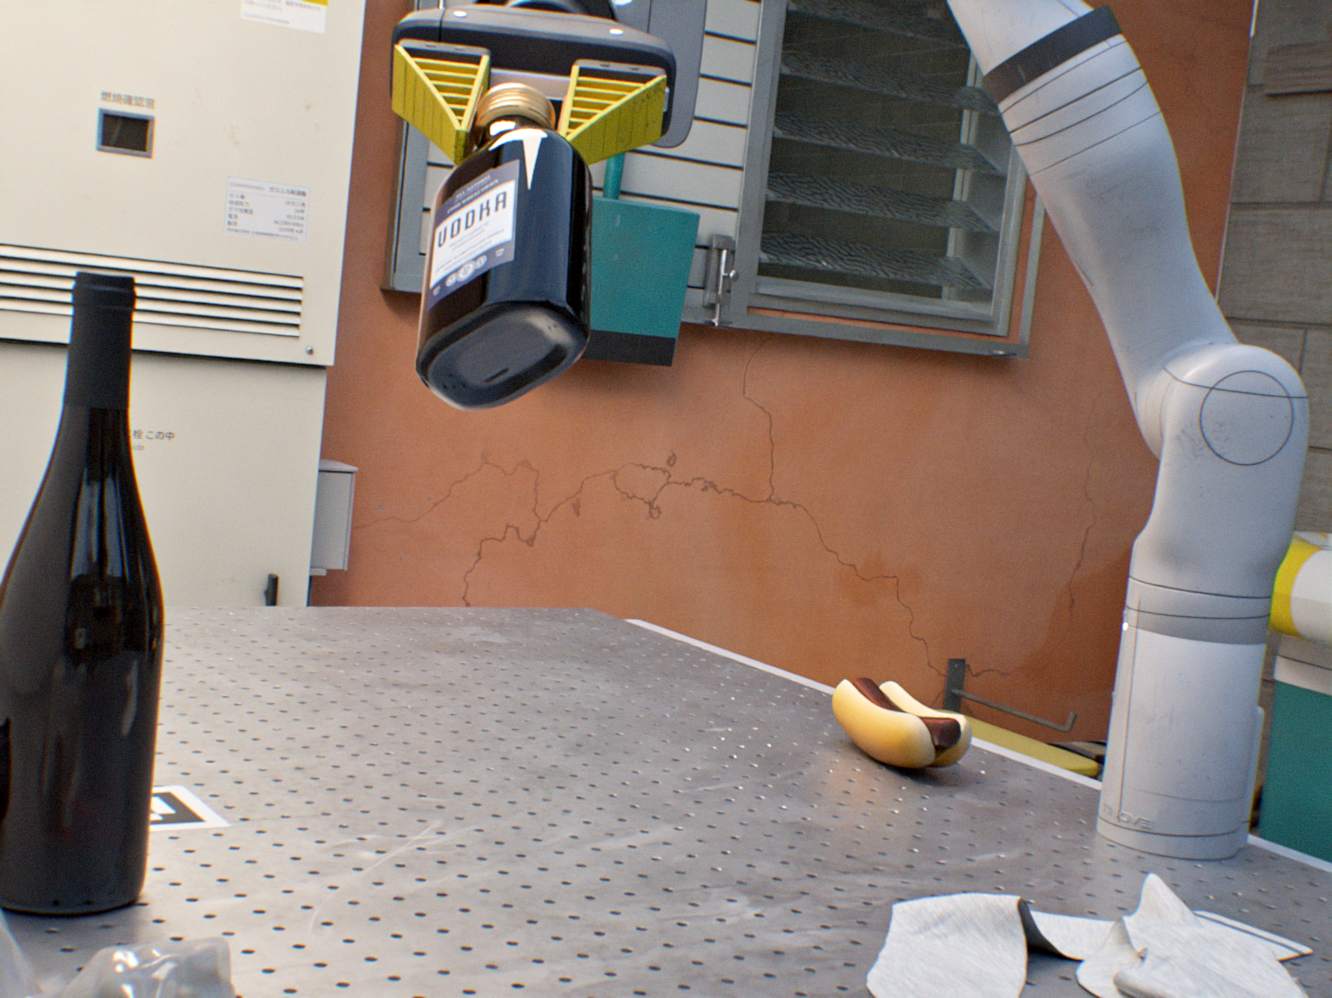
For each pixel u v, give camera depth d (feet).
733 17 8.567
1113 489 10.401
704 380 8.904
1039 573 10.200
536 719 4.575
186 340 6.794
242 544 7.063
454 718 4.489
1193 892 3.651
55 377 6.620
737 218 8.727
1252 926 3.463
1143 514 10.550
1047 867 3.720
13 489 6.598
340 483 7.694
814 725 4.861
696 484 8.962
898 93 9.242
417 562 8.258
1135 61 3.838
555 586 8.638
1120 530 10.473
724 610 9.149
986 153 9.827
